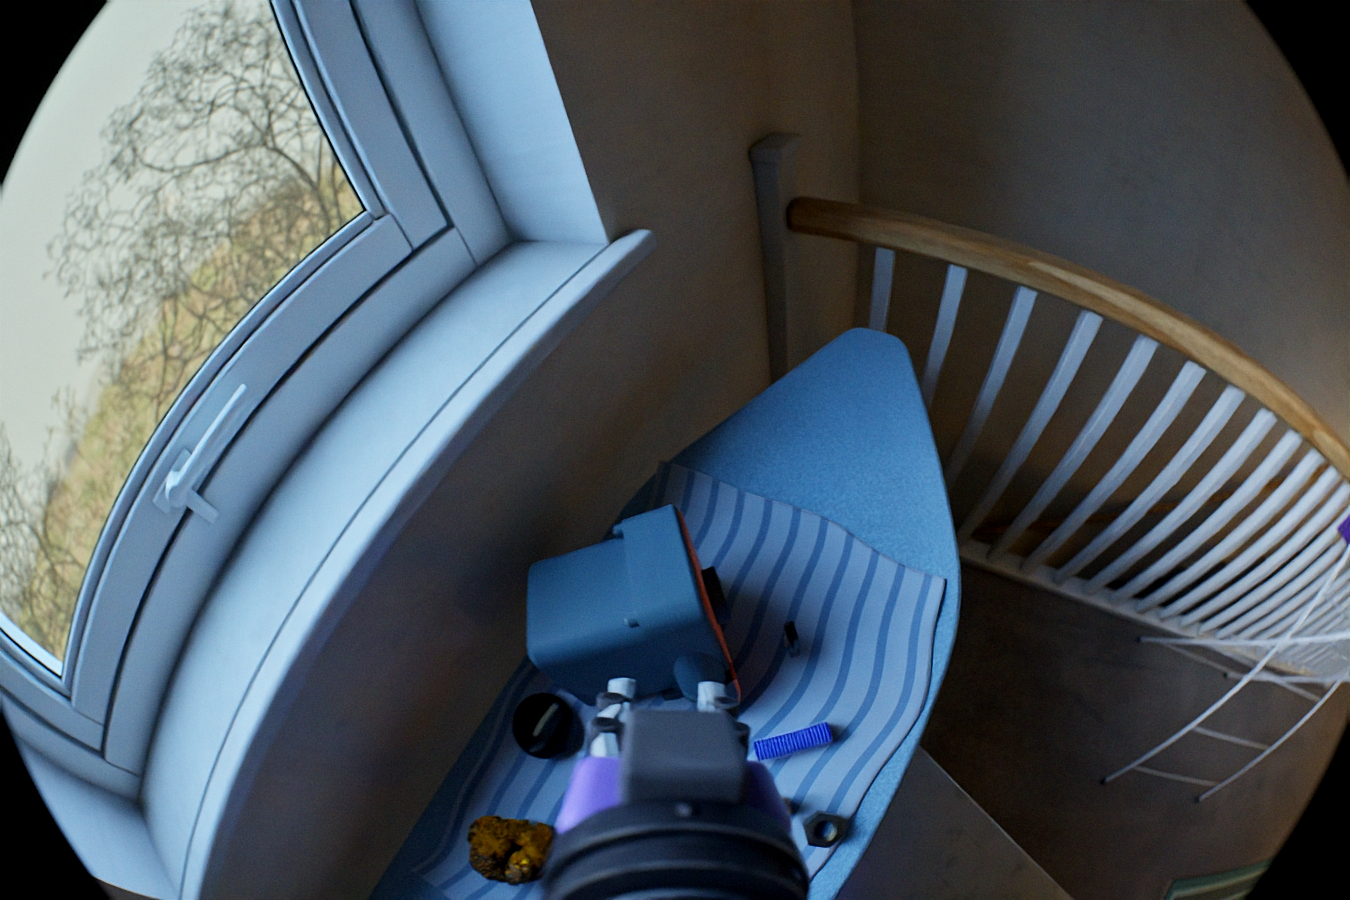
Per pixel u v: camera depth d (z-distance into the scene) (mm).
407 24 244
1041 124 787
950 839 336
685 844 71
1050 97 699
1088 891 398
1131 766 537
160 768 134
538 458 441
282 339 296
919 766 410
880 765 291
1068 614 976
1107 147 682
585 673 301
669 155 453
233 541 280
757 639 385
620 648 285
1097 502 731
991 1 569
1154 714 656
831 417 517
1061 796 661
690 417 716
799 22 595
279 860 186
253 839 166
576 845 74
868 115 1108
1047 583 1027
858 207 640
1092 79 555
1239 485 911
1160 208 671
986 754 831
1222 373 338
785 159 596
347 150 284
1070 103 668
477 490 381
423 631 358
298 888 195
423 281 406
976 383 1688
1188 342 370
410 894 247
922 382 823
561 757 344
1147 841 389
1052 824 619
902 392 519
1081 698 813
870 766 293
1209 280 657
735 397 861
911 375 532
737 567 431
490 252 466
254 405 286
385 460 299
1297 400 205
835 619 380
